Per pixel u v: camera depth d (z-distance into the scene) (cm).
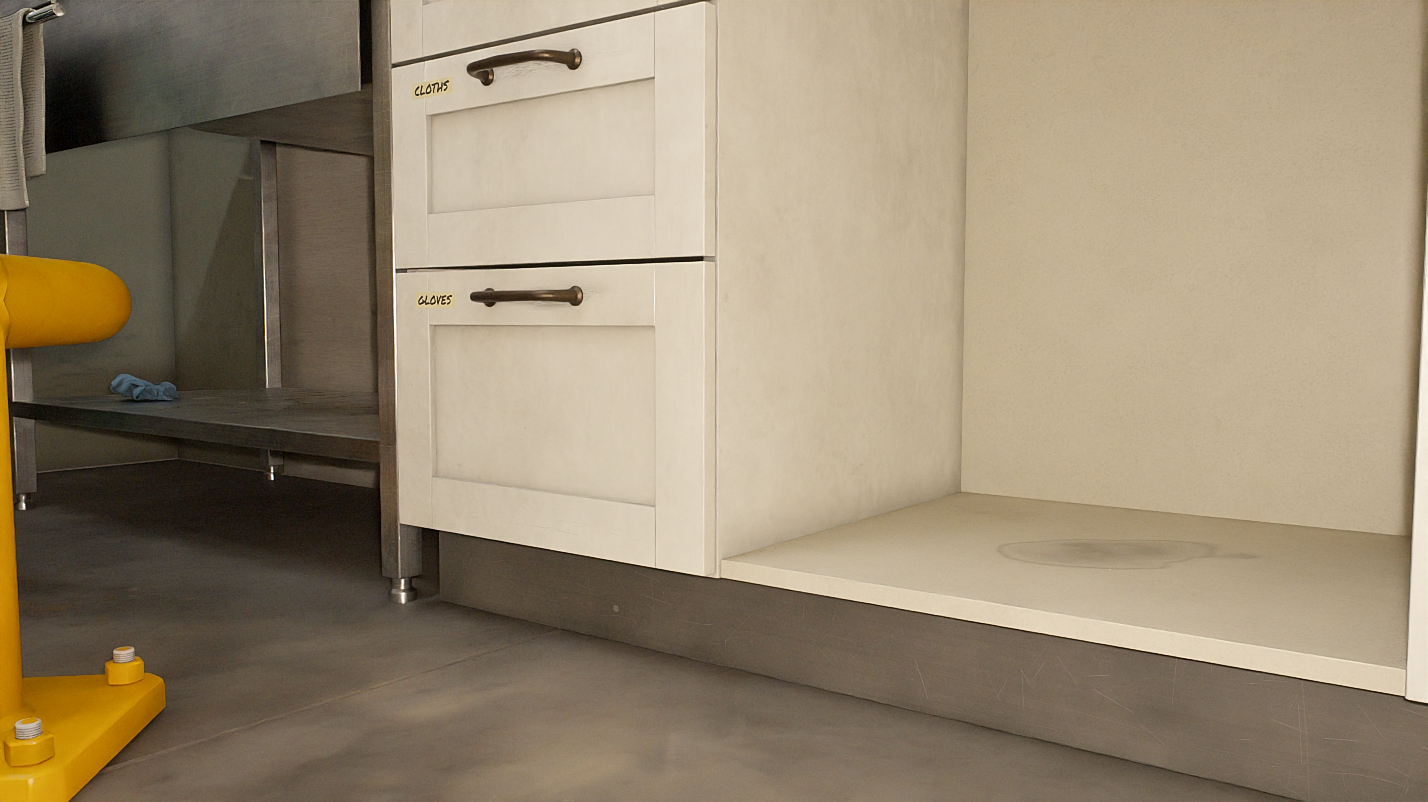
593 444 113.8
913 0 132.9
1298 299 124.0
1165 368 132.9
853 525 124.5
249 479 242.8
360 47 138.6
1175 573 101.1
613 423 112.0
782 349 113.7
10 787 77.1
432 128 126.2
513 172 118.7
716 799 80.8
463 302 123.5
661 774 85.3
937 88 139.0
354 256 230.3
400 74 127.8
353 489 228.7
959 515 131.1
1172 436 132.8
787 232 113.5
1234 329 128.1
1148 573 101.0
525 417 119.6
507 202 119.5
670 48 104.1
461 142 123.4
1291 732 80.7
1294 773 80.8
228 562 159.6
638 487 110.5
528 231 116.7
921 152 136.3
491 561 131.8
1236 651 79.4
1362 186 119.7
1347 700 78.4
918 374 138.1
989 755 89.1
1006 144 143.2
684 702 101.4
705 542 105.1
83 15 173.3
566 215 113.3
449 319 125.0
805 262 116.5
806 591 101.1
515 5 116.1
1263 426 126.8
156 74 160.9
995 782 83.9
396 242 129.9
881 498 131.9
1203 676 84.2
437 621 128.5
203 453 270.4
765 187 110.1
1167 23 130.7
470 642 120.2
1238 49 126.2
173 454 276.9
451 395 126.7
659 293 106.5
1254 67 125.4
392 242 133.1
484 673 109.6
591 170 112.0
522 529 119.7
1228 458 129.2
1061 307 140.0
